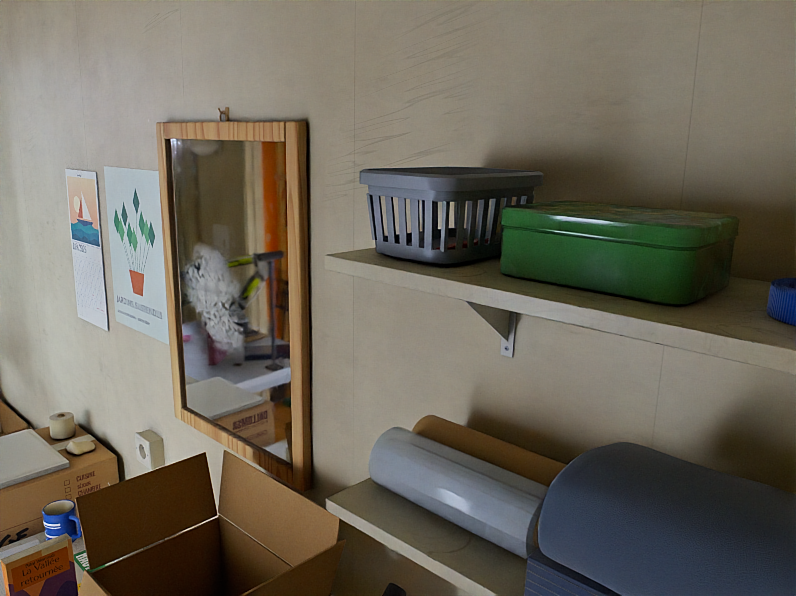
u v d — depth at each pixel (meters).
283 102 1.187
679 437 0.784
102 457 1.925
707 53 0.695
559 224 0.630
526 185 0.770
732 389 0.733
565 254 0.633
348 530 1.256
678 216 0.626
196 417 1.555
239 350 1.394
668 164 0.742
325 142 1.128
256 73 1.228
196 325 1.502
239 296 1.360
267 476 1.252
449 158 0.953
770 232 0.681
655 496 0.578
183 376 1.585
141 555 1.250
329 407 1.236
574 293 0.616
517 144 0.872
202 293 1.458
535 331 0.899
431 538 0.783
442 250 0.715
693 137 0.719
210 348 1.475
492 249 0.770
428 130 0.971
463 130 0.928
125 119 1.611
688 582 0.521
